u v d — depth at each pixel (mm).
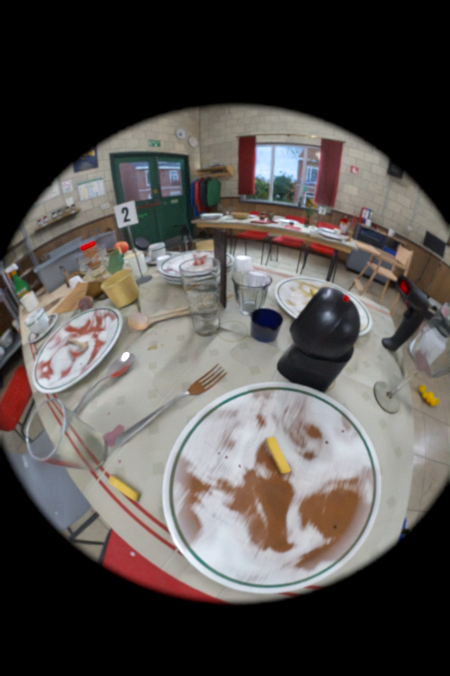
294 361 244
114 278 404
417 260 1937
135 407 230
